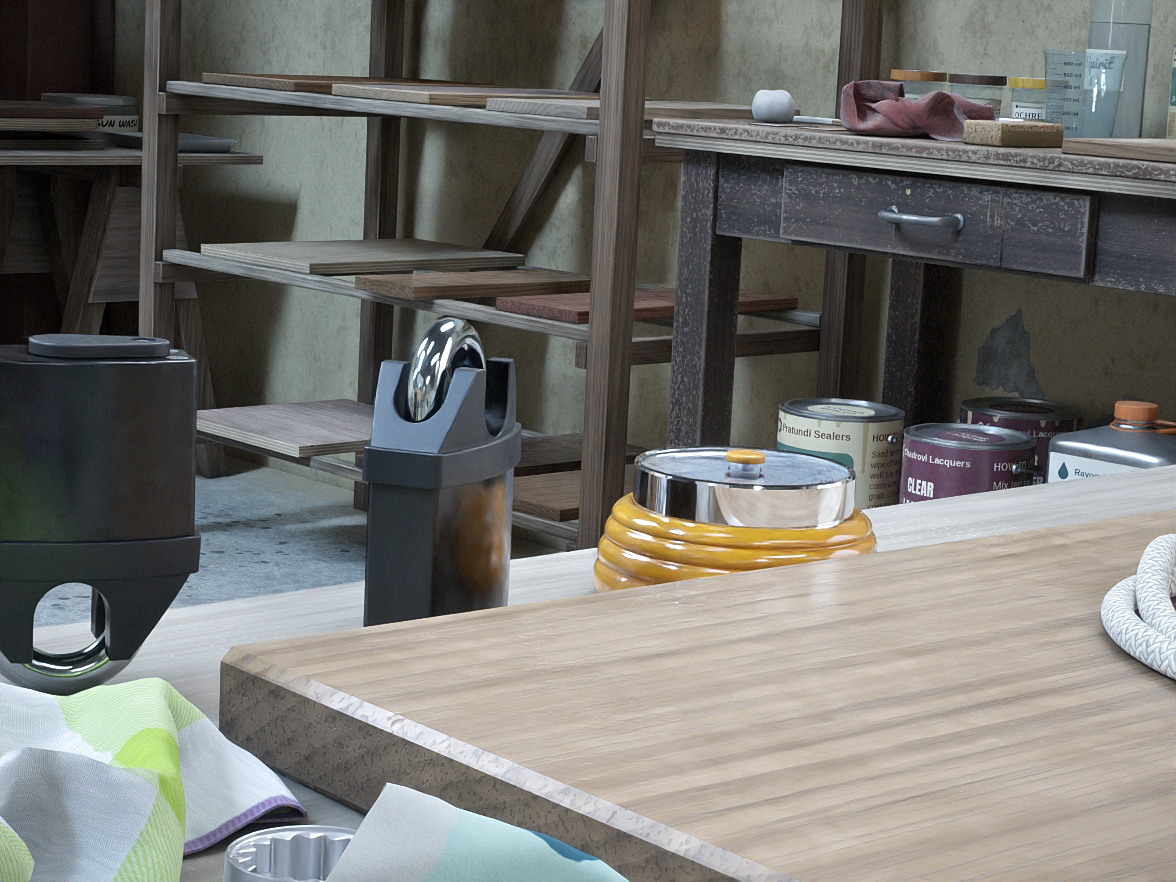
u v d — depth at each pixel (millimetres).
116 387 590
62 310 5067
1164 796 493
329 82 3944
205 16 5004
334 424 4111
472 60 4396
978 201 2896
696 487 710
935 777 498
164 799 469
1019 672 584
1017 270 2884
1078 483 984
